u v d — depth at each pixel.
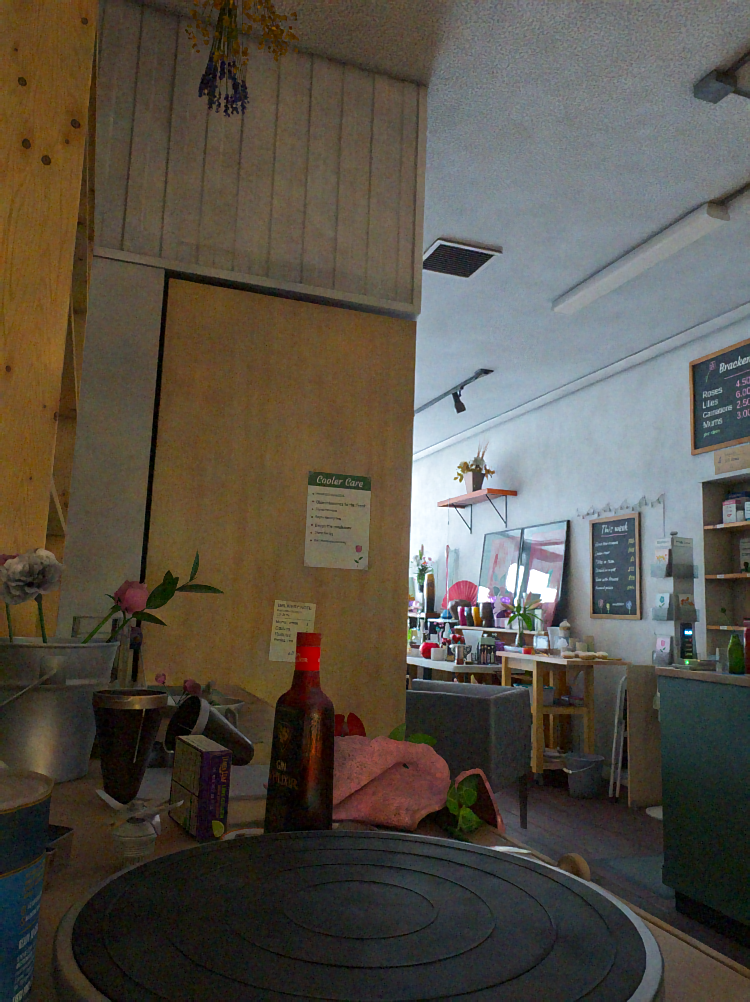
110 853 0.614
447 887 0.444
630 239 3.788
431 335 5.179
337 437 2.489
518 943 0.372
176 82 2.434
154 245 2.348
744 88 2.707
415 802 0.703
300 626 2.367
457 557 8.032
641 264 3.897
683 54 2.556
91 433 2.213
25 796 0.340
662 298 4.459
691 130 2.943
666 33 2.469
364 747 0.752
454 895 0.431
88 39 1.171
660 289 4.341
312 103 2.587
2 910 0.314
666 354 5.292
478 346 5.356
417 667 8.130
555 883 0.458
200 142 2.441
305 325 2.502
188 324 2.371
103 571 2.176
